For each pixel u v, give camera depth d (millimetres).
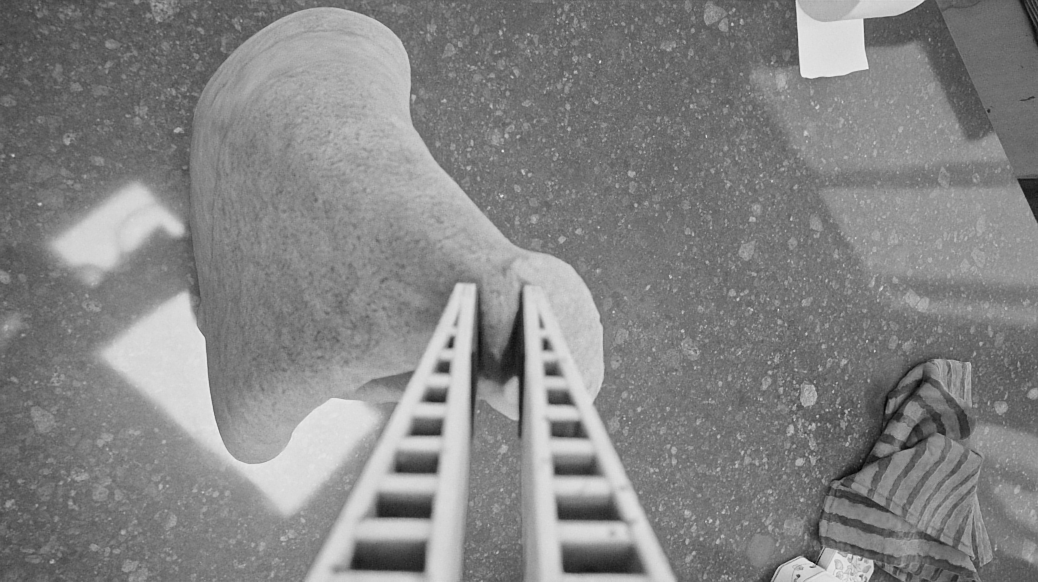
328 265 218
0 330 527
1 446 536
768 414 834
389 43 316
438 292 180
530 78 668
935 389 889
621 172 718
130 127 544
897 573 947
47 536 554
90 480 562
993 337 978
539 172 683
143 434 573
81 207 538
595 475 111
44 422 545
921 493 896
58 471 552
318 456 630
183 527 593
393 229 192
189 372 581
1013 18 941
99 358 554
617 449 755
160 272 564
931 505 913
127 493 573
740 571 845
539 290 161
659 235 745
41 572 556
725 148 766
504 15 651
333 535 93
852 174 842
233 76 325
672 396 776
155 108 549
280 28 326
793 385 844
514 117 666
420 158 211
